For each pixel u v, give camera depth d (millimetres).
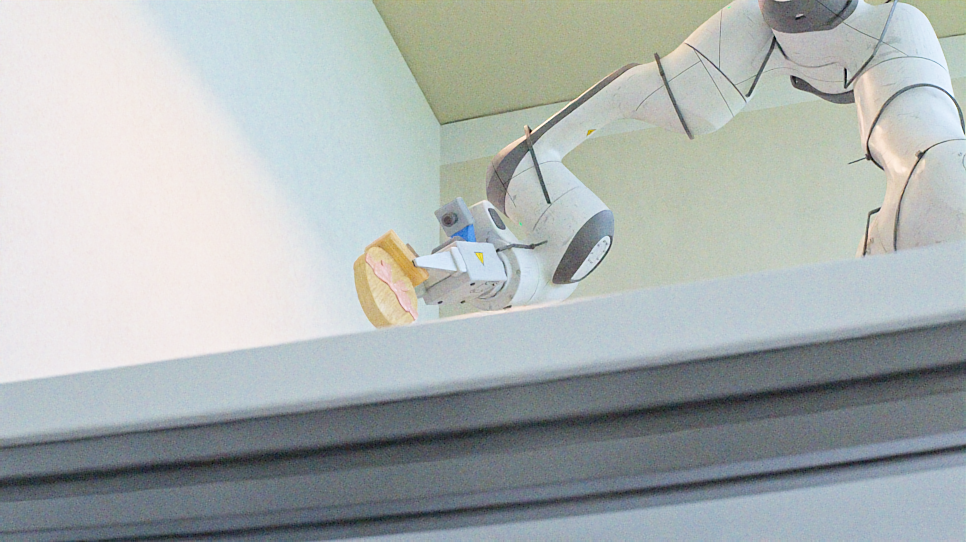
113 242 1735
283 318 2327
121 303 1733
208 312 2013
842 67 1324
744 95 1387
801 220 3242
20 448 570
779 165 3345
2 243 1456
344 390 525
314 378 532
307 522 529
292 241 2432
